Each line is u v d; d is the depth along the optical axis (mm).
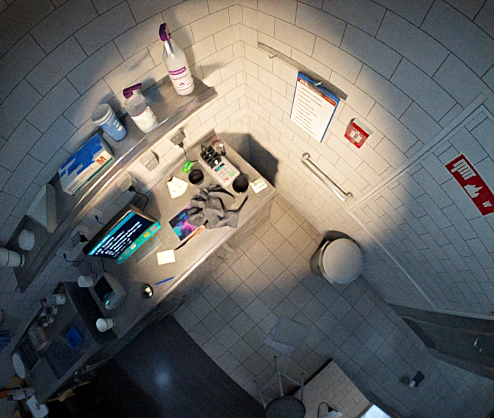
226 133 1496
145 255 1139
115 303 1000
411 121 561
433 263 900
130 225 926
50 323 995
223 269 1996
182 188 1261
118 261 1040
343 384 1236
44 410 832
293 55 745
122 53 548
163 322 1842
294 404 1109
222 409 1569
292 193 1925
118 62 564
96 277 1075
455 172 521
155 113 748
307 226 2101
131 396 1567
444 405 1359
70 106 533
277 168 1784
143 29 530
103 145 646
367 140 797
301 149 1276
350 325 1807
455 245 694
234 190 1209
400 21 346
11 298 704
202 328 1832
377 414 814
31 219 632
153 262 1141
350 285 1923
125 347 1745
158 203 1243
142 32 537
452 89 368
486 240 523
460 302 836
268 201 1373
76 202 648
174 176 1292
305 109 929
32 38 264
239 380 1674
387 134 688
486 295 624
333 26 512
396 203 898
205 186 1267
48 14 252
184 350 1762
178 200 1245
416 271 1087
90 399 1495
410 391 1509
